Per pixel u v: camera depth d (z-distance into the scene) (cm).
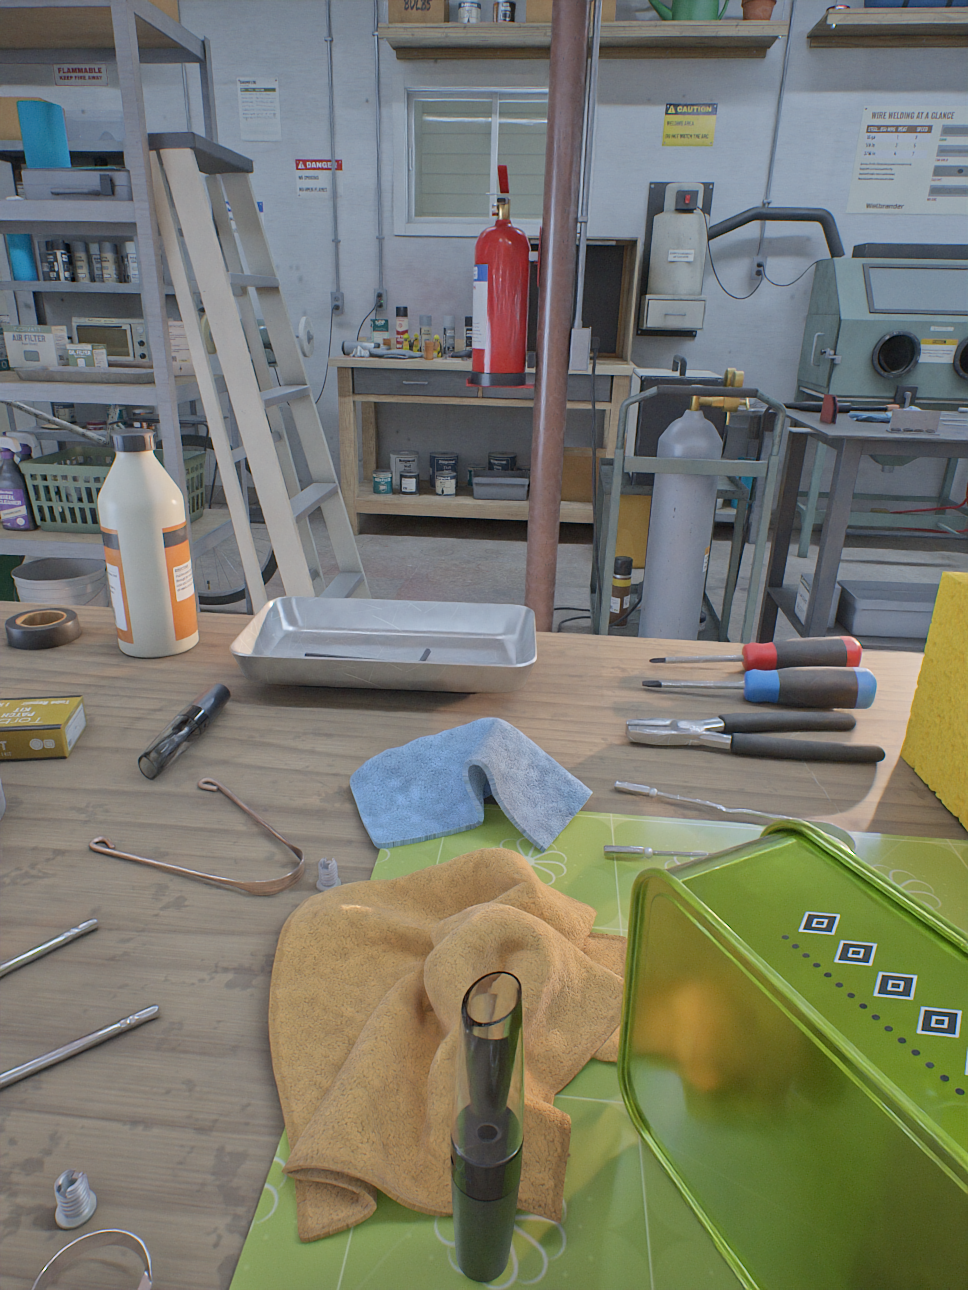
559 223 205.7
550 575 241.1
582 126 200.0
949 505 448.4
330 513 269.5
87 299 471.5
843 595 255.8
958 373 381.8
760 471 223.0
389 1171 28.9
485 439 477.8
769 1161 24.4
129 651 72.4
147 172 195.4
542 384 221.0
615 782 54.0
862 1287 21.6
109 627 79.2
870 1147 20.5
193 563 233.2
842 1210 21.8
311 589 228.0
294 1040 34.7
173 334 242.6
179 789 53.3
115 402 216.1
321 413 482.0
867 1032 21.1
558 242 207.3
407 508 436.2
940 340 378.8
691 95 405.4
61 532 242.0
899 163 406.8
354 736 60.3
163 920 42.0
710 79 402.2
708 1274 26.8
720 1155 26.7
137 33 212.7
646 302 413.9
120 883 44.6
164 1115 32.0
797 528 478.4
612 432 410.9
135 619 70.9
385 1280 26.5
